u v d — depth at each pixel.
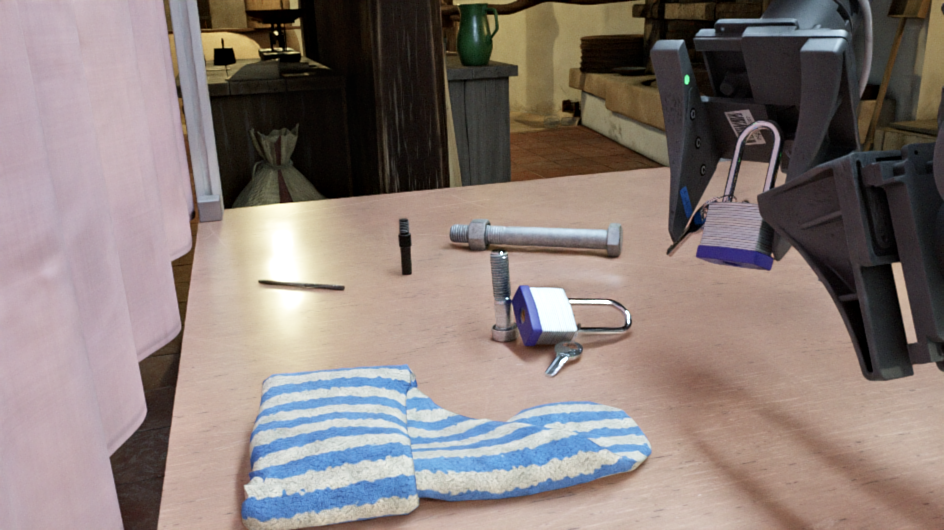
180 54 0.950
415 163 1.689
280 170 2.088
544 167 5.281
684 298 0.680
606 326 0.627
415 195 1.086
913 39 4.182
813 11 0.494
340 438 0.413
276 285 0.748
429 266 0.787
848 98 0.449
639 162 5.345
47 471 0.336
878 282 0.354
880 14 4.428
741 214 0.476
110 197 0.554
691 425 0.478
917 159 0.349
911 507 0.395
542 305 0.582
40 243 0.324
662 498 0.409
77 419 0.350
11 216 0.310
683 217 0.518
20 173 0.313
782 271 0.738
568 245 0.806
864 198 0.353
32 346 0.324
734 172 0.496
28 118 0.316
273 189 2.051
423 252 0.832
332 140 2.388
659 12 5.787
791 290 0.690
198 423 0.500
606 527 0.388
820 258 0.395
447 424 0.462
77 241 0.434
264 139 2.115
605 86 6.071
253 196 2.045
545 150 5.887
